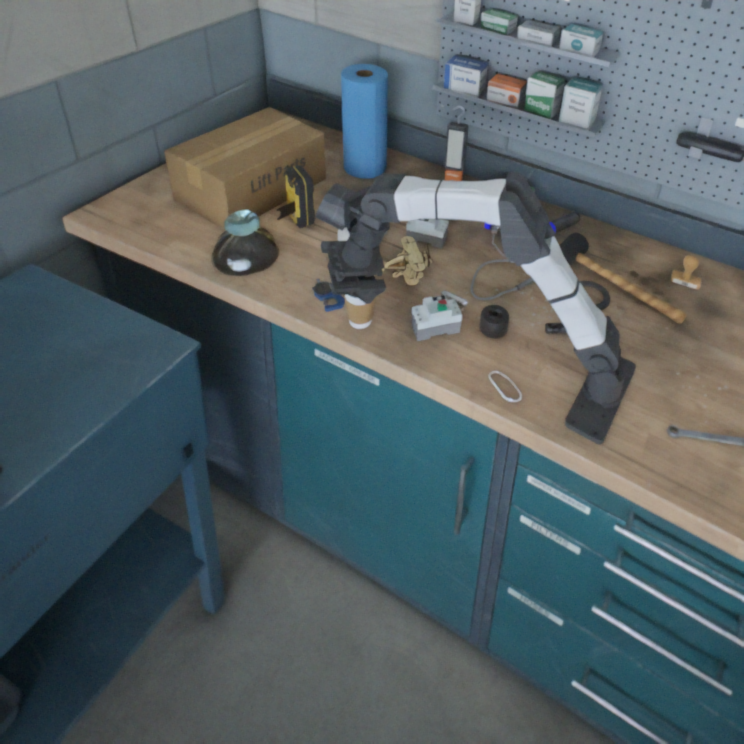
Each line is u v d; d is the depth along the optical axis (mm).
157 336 1360
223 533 1943
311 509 1772
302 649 1734
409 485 1523
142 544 1698
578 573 1375
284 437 1682
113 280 1714
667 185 1602
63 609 1585
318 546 1926
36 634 1547
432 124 1875
